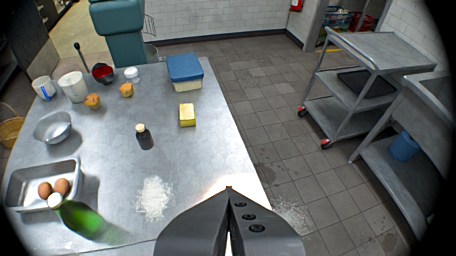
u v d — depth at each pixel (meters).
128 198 0.592
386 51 1.376
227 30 3.203
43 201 0.563
